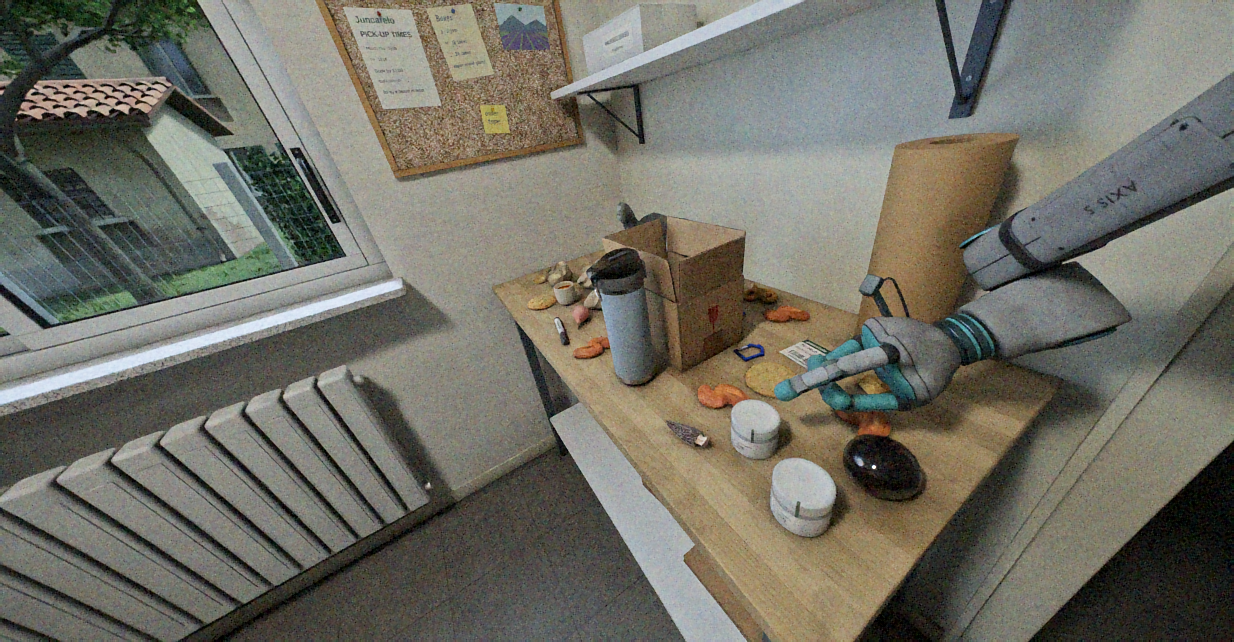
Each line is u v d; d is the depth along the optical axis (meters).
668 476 0.492
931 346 0.399
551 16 1.075
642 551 0.992
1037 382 0.540
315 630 1.178
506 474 1.598
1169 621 0.923
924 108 0.567
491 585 1.208
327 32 0.858
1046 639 0.918
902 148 0.500
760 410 0.501
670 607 0.872
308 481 1.107
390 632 1.138
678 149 1.064
